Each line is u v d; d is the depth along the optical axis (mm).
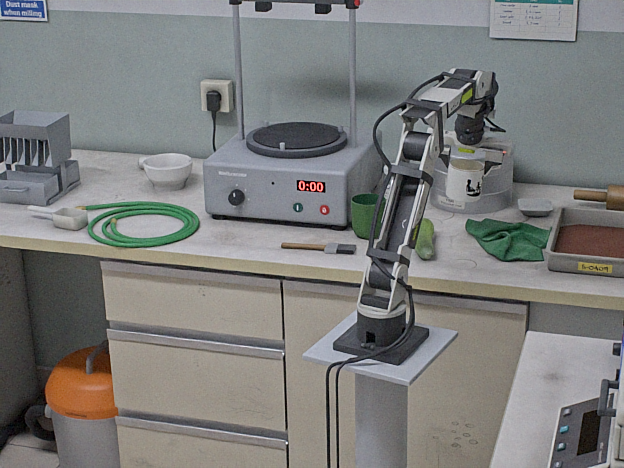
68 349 3660
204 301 2701
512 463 1724
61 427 3121
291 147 2779
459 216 2805
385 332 2201
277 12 3055
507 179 2823
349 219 2723
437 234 2701
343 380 2669
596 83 2881
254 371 2731
